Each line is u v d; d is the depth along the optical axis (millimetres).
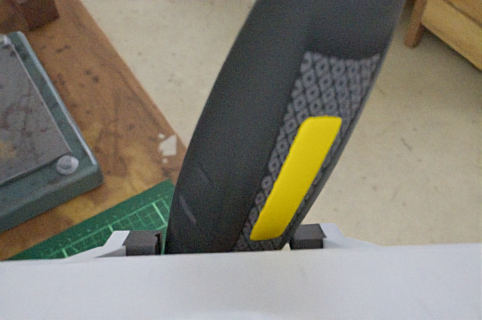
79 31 731
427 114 1774
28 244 536
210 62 1928
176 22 2063
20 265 111
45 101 605
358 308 88
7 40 664
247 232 129
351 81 100
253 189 117
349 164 1652
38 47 712
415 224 1524
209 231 132
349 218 1537
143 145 611
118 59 697
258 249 137
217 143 114
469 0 1647
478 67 1730
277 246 142
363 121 1757
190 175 126
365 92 106
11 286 101
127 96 657
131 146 610
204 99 1819
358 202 1569
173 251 149
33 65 640
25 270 108
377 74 105
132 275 104
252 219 125
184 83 1865
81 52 705
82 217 554
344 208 1557
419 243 1488
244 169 113
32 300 94
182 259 111
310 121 104
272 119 104
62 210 559
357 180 1616
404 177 1622
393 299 90
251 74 101
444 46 1975
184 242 141
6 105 595
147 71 1901
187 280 101
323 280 99
